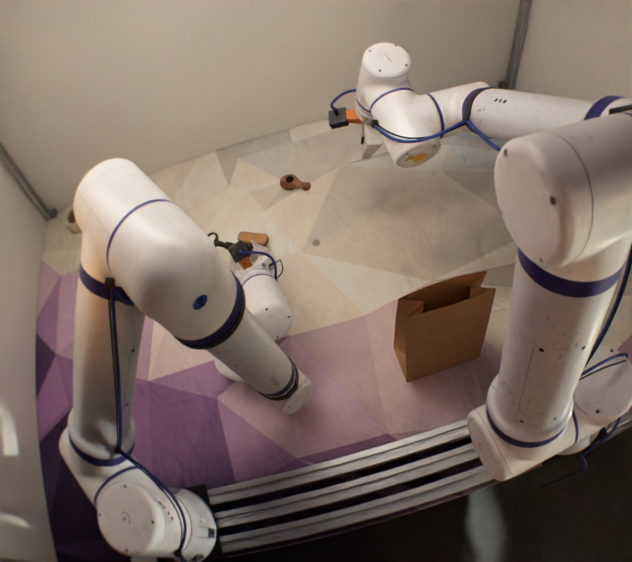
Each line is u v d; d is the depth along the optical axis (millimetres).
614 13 1060
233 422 1200
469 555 1713
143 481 861
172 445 1161
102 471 809
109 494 789
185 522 830
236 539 1026
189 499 1005
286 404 1064
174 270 540
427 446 1147
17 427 1032
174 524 845
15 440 999
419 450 1143
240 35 1259
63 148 1303
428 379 1266
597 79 1261
